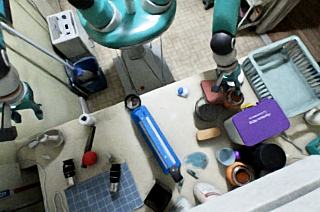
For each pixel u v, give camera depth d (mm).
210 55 1818
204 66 1785
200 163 670
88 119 647
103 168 670
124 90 1726
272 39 1860
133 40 802
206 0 1860
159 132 637
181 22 1933
